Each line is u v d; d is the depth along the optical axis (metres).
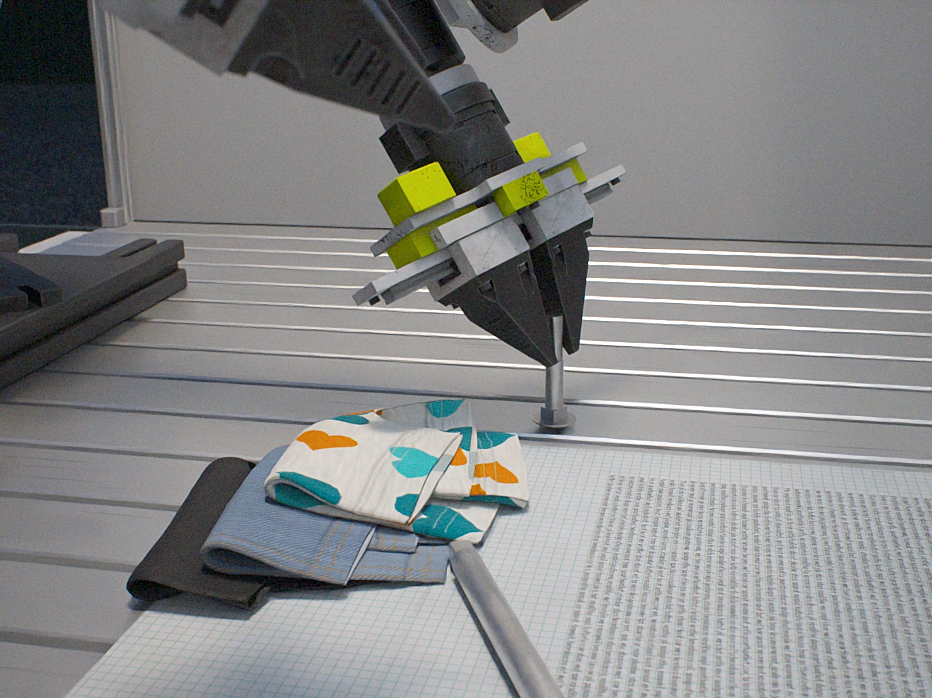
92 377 0.758
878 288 0.952
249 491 0.525
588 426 0.664
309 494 0.525
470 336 0.839
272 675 0.427
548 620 0.462
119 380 0.751
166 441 0.649
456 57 0.632
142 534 0.539
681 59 1.098
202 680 0.424
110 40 1.195
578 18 1.107
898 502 0.562
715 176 1.122
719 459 0.615
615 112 1.125
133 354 0.804
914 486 0.579
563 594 0.481
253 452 0.632
